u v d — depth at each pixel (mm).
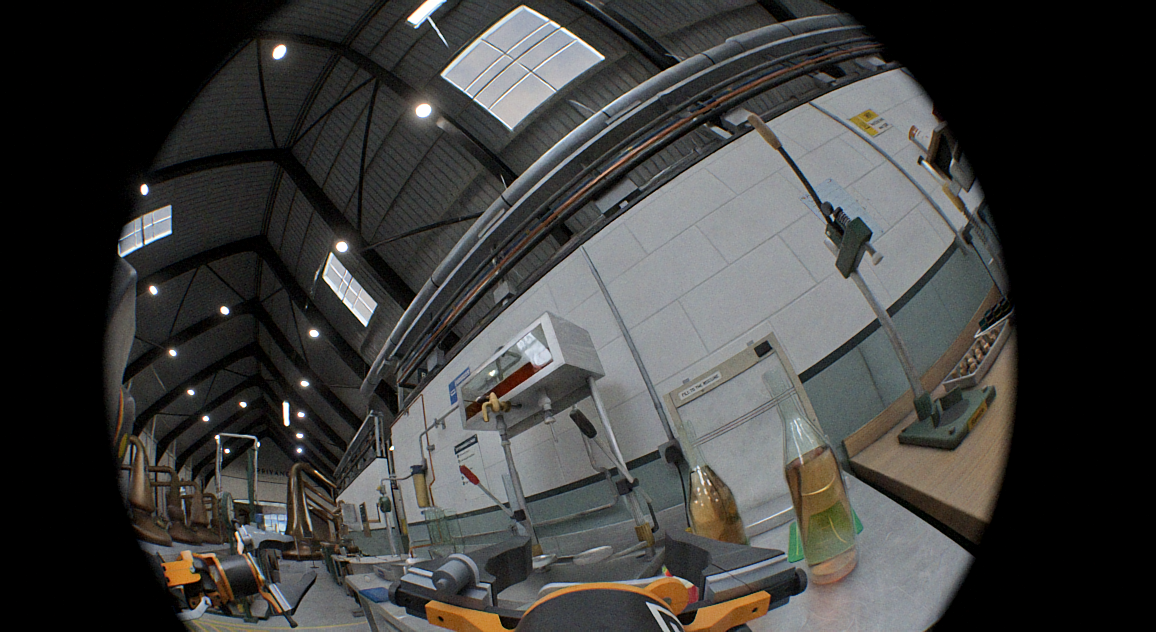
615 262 1098
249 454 1932
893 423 368
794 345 643
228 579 80
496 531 1189
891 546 106
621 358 1013
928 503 97
